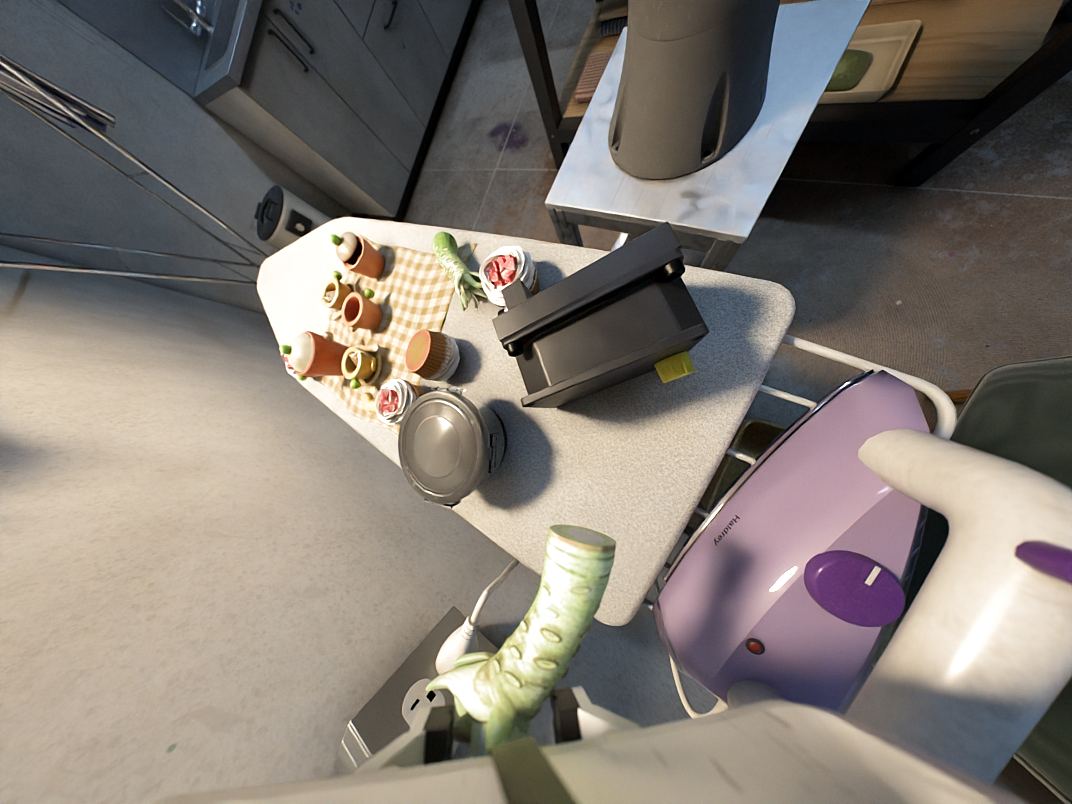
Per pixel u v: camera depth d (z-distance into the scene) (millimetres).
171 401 448
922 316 688
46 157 865
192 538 257
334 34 1029
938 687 81
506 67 1389
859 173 756
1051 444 404
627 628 375
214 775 141
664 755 57
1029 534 77
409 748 76
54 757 125
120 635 176
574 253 269
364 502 416
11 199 843
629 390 240
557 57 1249
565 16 1240
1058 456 392
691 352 219
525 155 1304
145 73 957
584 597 99
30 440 276
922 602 92
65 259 976
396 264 392
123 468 294
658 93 311
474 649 209
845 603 127
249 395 585
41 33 775
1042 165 596
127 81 933
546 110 951
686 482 216
